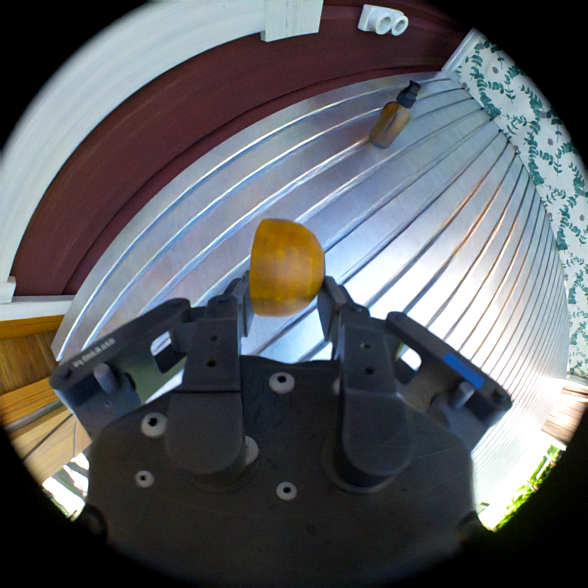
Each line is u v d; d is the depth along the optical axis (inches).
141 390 1.97
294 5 3.73
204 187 9.09
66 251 9.44
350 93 9.49
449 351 2.06
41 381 18.96
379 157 9.46
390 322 2.77
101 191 9.01
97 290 8.87
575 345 9.57
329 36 7.29
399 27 5.78
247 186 9.17
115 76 3.42
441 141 9.72
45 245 7.17
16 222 3.78
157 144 9.73
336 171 9.35
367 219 9.39
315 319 9.23
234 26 4.31
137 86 4.80
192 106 8.86
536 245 10.19
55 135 3.24
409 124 9.62
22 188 3.18
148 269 9.40
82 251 11.09
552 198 8.75
